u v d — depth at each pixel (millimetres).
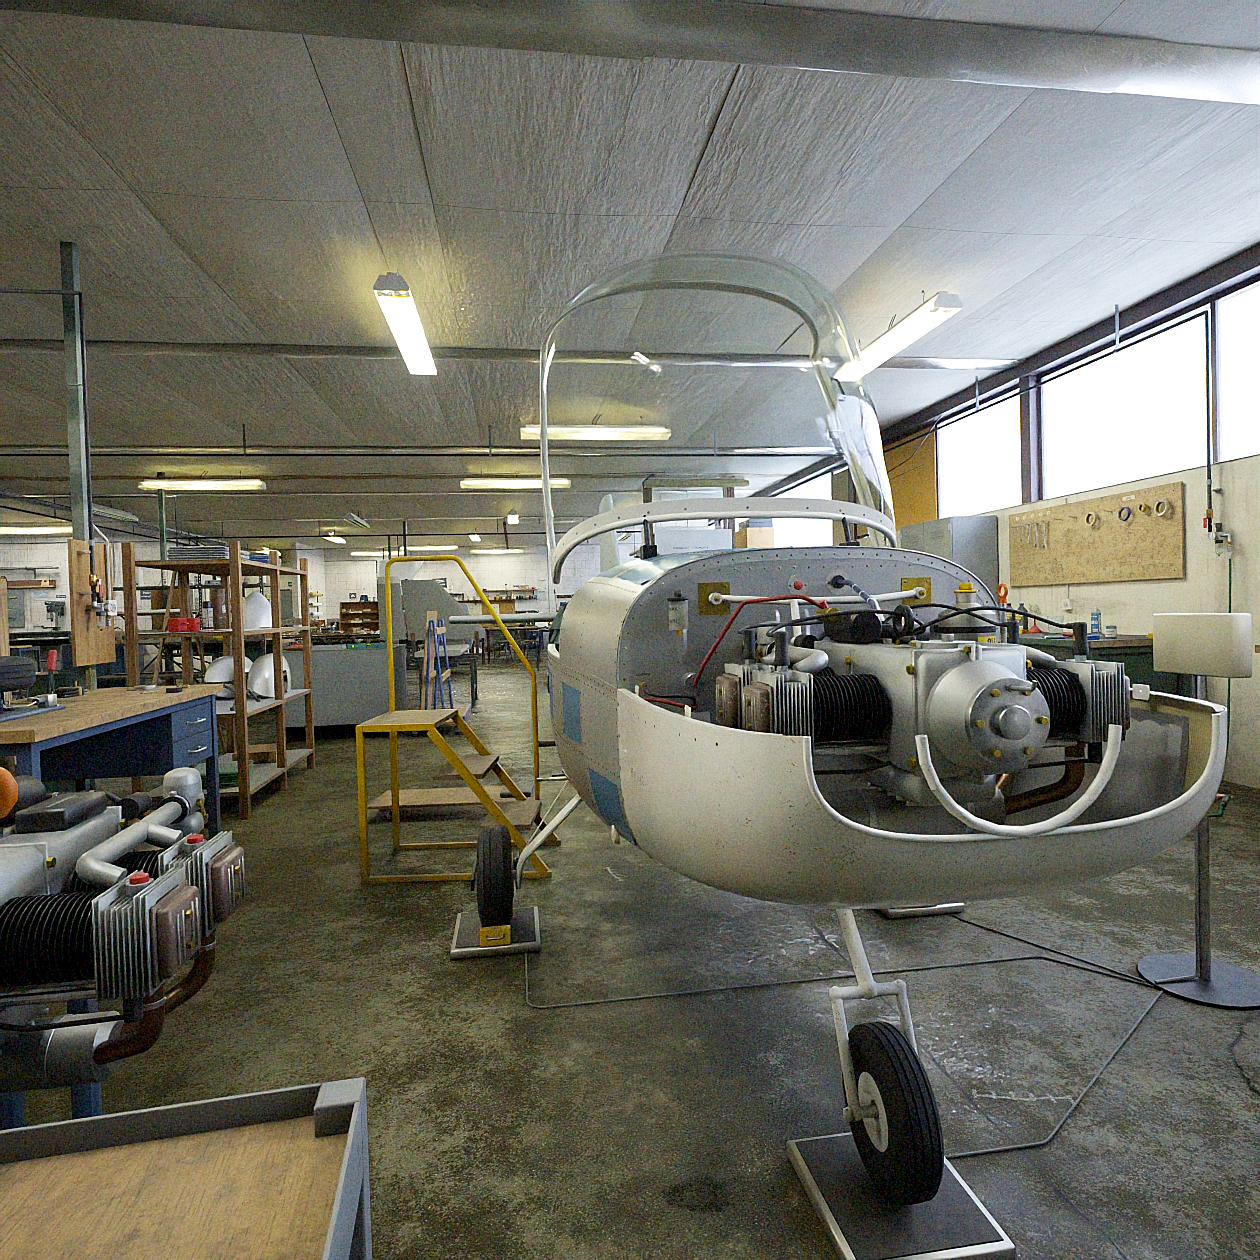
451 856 3793
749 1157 1666
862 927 2828
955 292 5214
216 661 5397
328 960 2683
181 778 1377
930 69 3013
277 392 7071
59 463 9950
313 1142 517
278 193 3757
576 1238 1465
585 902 3147
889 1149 1430
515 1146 1722
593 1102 1868
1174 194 4033
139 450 9275
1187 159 3713
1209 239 4543
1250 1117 1747
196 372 6430
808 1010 2262
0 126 3210
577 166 3595
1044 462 6782
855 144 3489
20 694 11904
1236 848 3577
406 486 12477
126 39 2751
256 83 2995
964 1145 1684
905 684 1215
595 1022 2230
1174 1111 1775
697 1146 1705
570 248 4405
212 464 10257
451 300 5137
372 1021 2270
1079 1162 1624
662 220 4149
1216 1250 1397
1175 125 3432
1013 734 1089
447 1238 1474
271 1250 430
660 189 3835
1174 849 3584
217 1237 440
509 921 2735
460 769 3438
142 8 2606
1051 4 2718
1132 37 2891
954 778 1235
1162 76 3097
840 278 4958
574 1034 2170
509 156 3512
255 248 4292
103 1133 518
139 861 1175
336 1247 421
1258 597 4607
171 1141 522
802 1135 1731
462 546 23792
